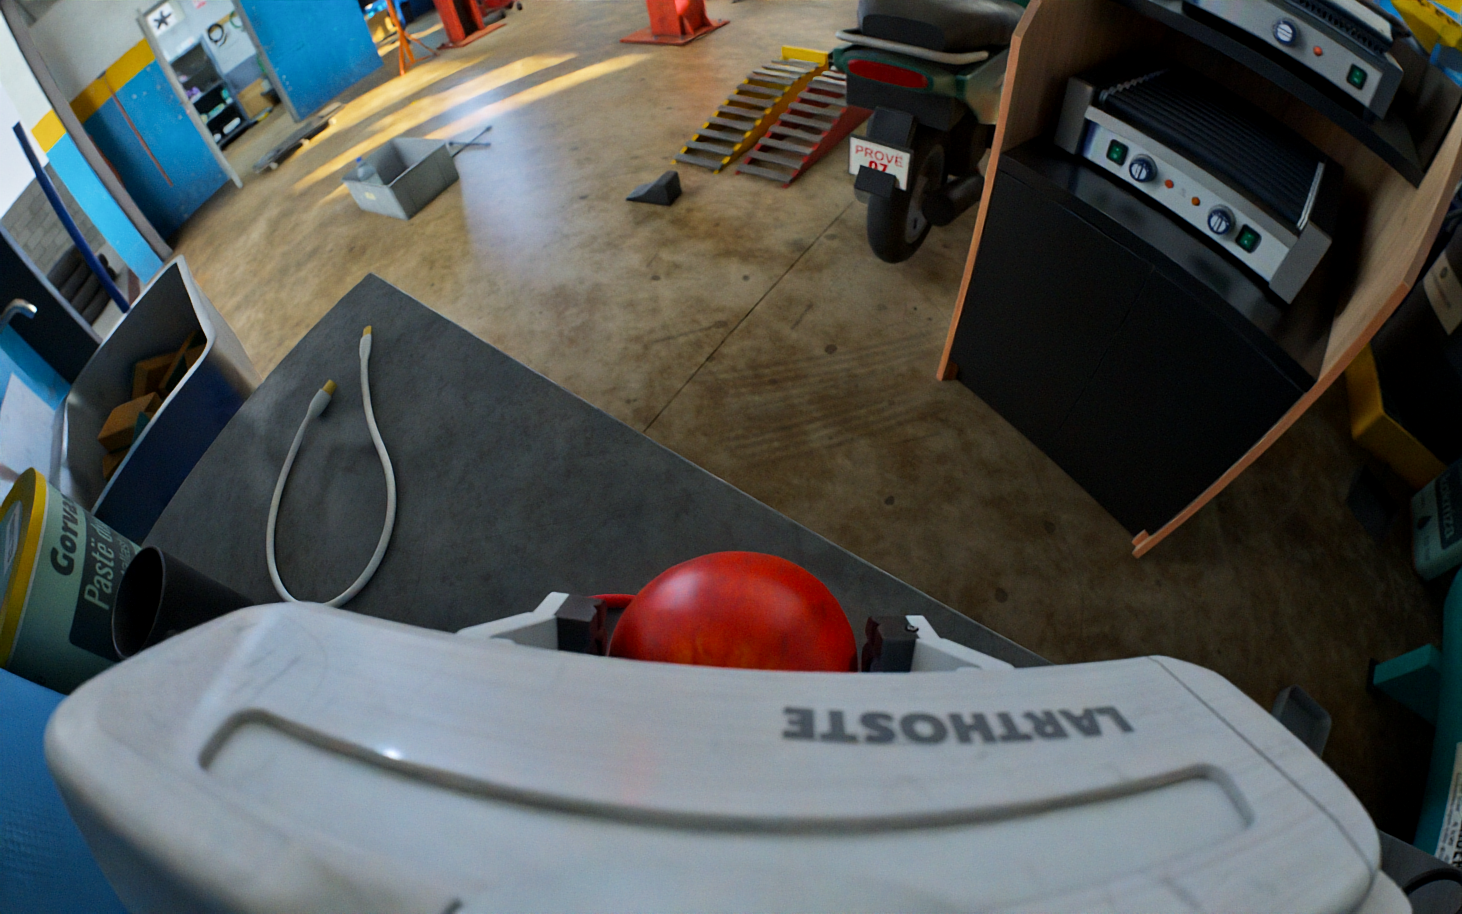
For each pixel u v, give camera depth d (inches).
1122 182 31.27
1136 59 31.67
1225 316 25.54
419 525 13.01
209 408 20.46
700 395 57.82
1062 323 38.22
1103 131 29.63
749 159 79.89
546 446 13.89
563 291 68.90
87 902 2.75
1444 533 30.76
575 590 11.82
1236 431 28.76
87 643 7.55
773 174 77.11
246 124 180.39
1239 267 26.42
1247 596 39.80
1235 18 19.51
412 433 14.62
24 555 5.84
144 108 93.88
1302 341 22.97
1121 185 31.06
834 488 50.96
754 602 5.10
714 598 5.16
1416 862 4.39
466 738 2.46
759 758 2.63
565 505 12.95
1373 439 42.98
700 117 91.80
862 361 58.24
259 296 83.79
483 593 11.93
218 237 109.04
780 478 52.01
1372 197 24.37
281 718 2.16
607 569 12.02
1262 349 24.16
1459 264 26.23
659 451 13.48
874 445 52.88
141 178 106.56
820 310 62.60
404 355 16.42
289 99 145.68
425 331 16.89
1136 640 40.08
